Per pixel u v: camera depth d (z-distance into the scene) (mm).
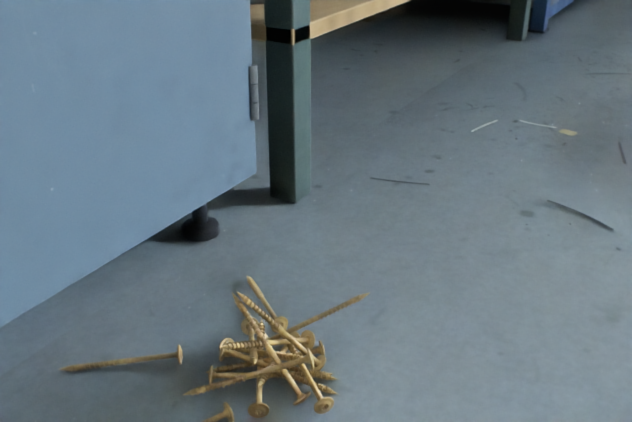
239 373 584
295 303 694
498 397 576
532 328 661
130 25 572
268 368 541
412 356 622
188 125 666
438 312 683
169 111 638
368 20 1860
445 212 874
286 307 688
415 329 658
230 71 703
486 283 729
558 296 709
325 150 1054
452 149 1061
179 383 588
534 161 1022
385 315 677
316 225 841
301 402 560
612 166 1007
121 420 550
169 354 605
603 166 1007
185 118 660
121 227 618
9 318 534
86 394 576
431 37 1712
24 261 534
